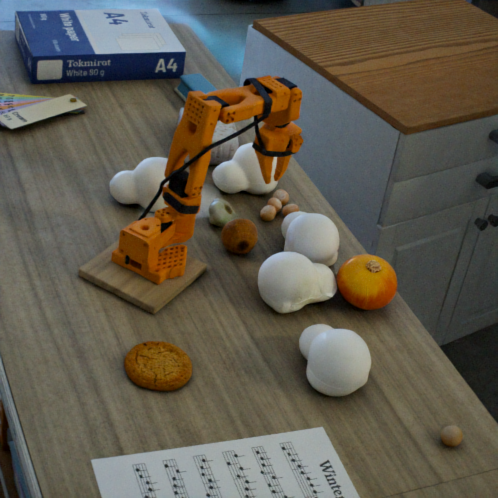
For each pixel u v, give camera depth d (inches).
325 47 100.04
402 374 54.08
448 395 53.17
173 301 56.44
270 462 47.45
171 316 55.35
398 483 47.48
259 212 65.14
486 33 110.27
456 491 47.51
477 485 48.01
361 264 57.46
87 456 46.13
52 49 75.31
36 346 51.75
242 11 185.90
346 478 47.26
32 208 61.88
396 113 90.08
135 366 50.80
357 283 56.81
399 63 99.48
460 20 112.35
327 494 46.27
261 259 60.93
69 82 76.26
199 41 85.77
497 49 106.80
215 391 50.99
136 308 55.47
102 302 55.47
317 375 51.13
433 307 107.50
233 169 65.29
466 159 96.01
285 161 62.13
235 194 66.50
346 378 50.46
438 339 112.04
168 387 50.28
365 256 58.10
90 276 56.52
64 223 61.07
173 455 46.94
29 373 50.04
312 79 97.61
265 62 103.33
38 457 45.60
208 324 55.24
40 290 55.52
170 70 78.69
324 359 50.67
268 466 47.22
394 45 103.16
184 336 54.13
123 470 45.71
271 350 54.21
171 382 50.41
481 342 114.89
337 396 51.69
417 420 51.27
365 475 47.63
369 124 92.24
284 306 56.11
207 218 63.72
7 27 166.52
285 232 61.72
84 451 46.35
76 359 51.41
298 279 55.60
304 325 56.36
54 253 58.47
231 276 59.12
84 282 56.67
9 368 50.10
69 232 60.38
